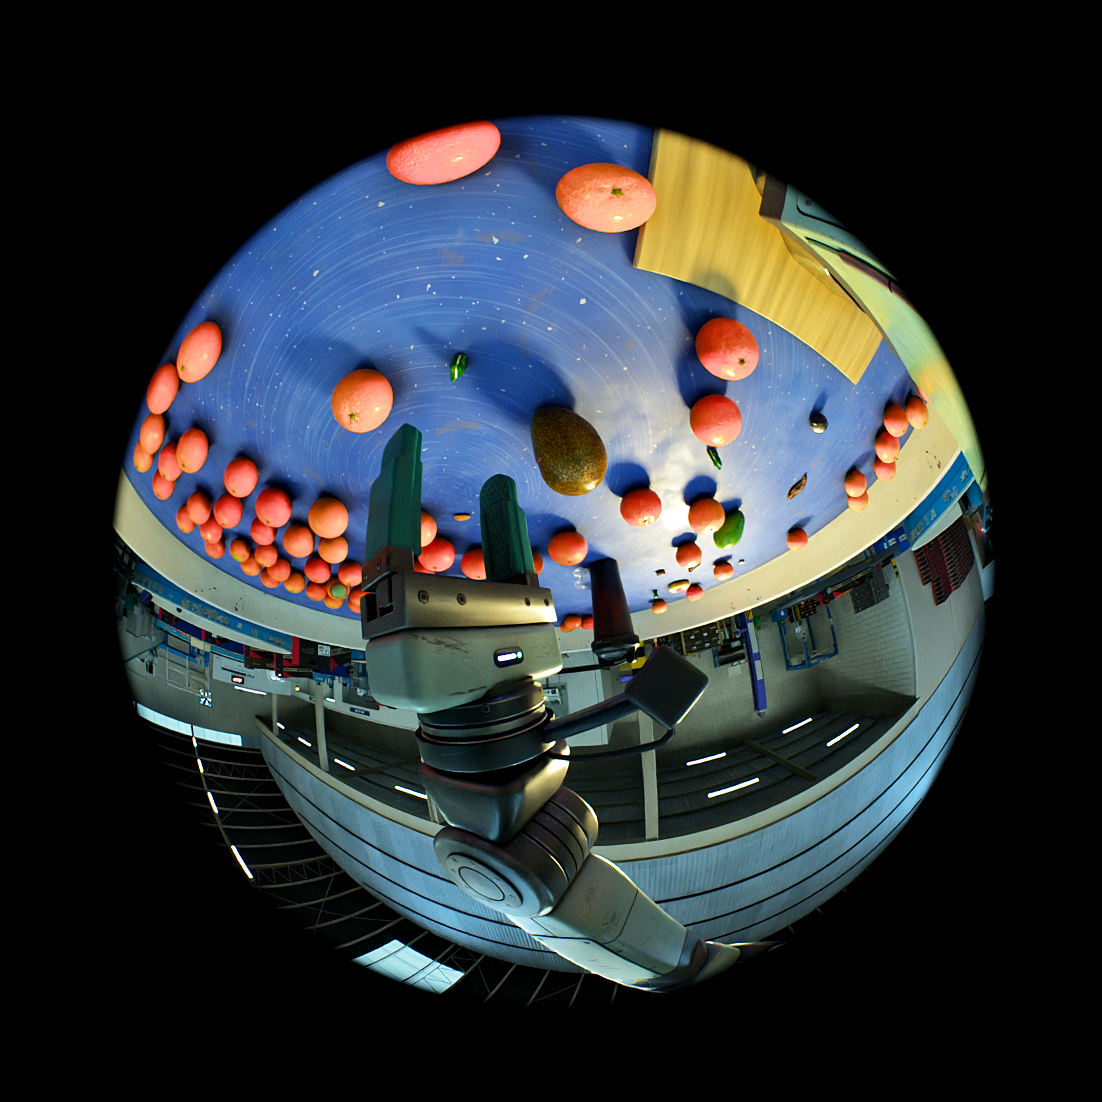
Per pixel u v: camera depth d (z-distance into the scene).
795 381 0.190
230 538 0.319
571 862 0.077
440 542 0.438
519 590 0.138
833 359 0.131
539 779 0.092
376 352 0.162
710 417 0.221
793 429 0.260
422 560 0.435
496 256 0.110
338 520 0.311
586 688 6.915
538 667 0.129
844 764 2.392
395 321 0.141
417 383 0.205
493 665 0.106
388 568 0.089
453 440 0.280
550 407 0.241
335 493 0.314
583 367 0.215
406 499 0.104
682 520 0.484
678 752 8.658
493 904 0.057
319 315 0.102
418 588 0.088
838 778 2.309
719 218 0.051
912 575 2.978
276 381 0.134
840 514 0.481
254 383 0.117
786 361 0.170
